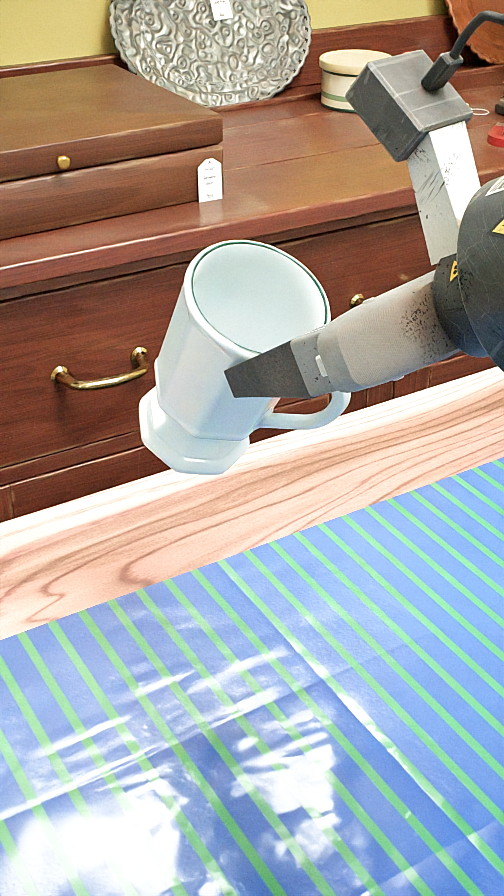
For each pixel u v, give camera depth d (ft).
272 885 2.057
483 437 3.422
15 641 2.621
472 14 5.430
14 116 3.718
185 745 2.348
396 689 2.491
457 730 2.387
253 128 4.595
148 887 2.053
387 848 2.128
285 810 2.204
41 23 4.551
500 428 3.468
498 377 3.754
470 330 1.645
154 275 3.723
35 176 3.496
